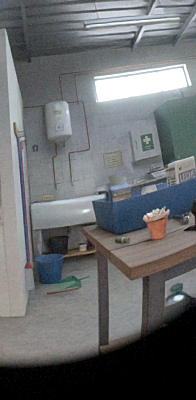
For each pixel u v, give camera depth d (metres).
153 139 3.470
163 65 4.122
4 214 1.642
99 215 0.830
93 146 3.678
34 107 4.052
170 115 3.288
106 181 3.415
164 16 2.764
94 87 4.095
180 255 0.321
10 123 1.951
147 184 2.845
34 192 3.449
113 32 3.940
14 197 1.695
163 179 2.834
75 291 1.581
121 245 0.503
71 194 3.379
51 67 4.328
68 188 3.425
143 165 3.435
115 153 3.579
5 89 2.077
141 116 3.785
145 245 0.441
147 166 3.418
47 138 3.621
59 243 2.721
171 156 3.126
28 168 3.634
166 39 4.208
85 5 3.359
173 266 0.345
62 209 2.832
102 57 4.316
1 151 1.858
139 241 0.492
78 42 4.140
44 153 3.714
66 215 2.792
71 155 3.642
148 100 3.885
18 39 3.971
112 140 3.680
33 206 2.886
